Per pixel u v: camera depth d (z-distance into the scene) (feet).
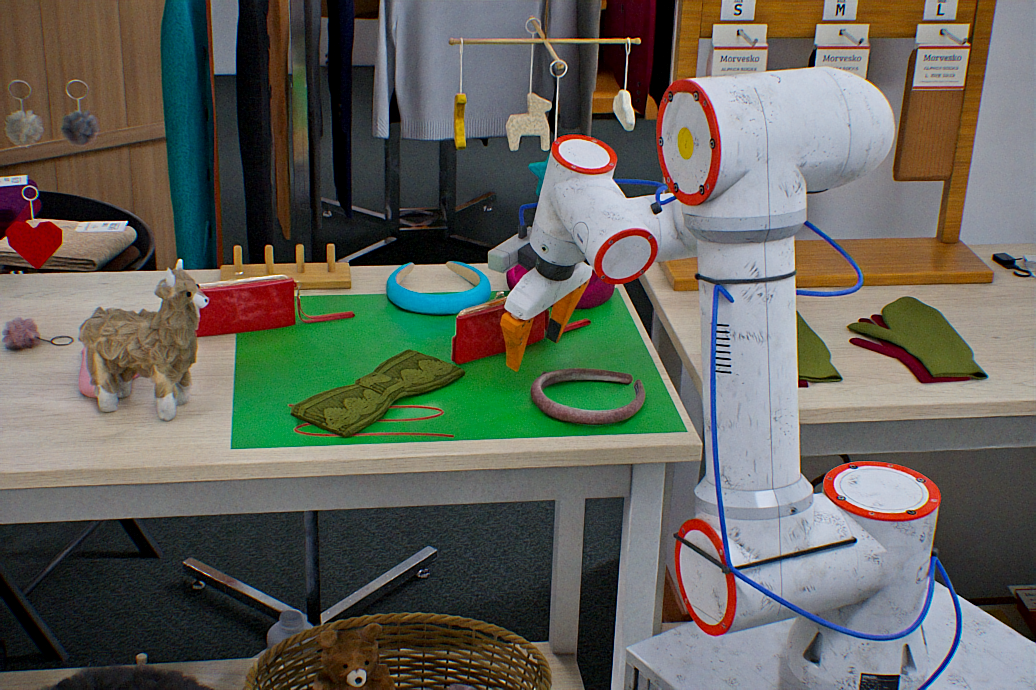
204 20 8.948
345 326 7.367
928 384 7.025
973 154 8.615
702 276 4.988
